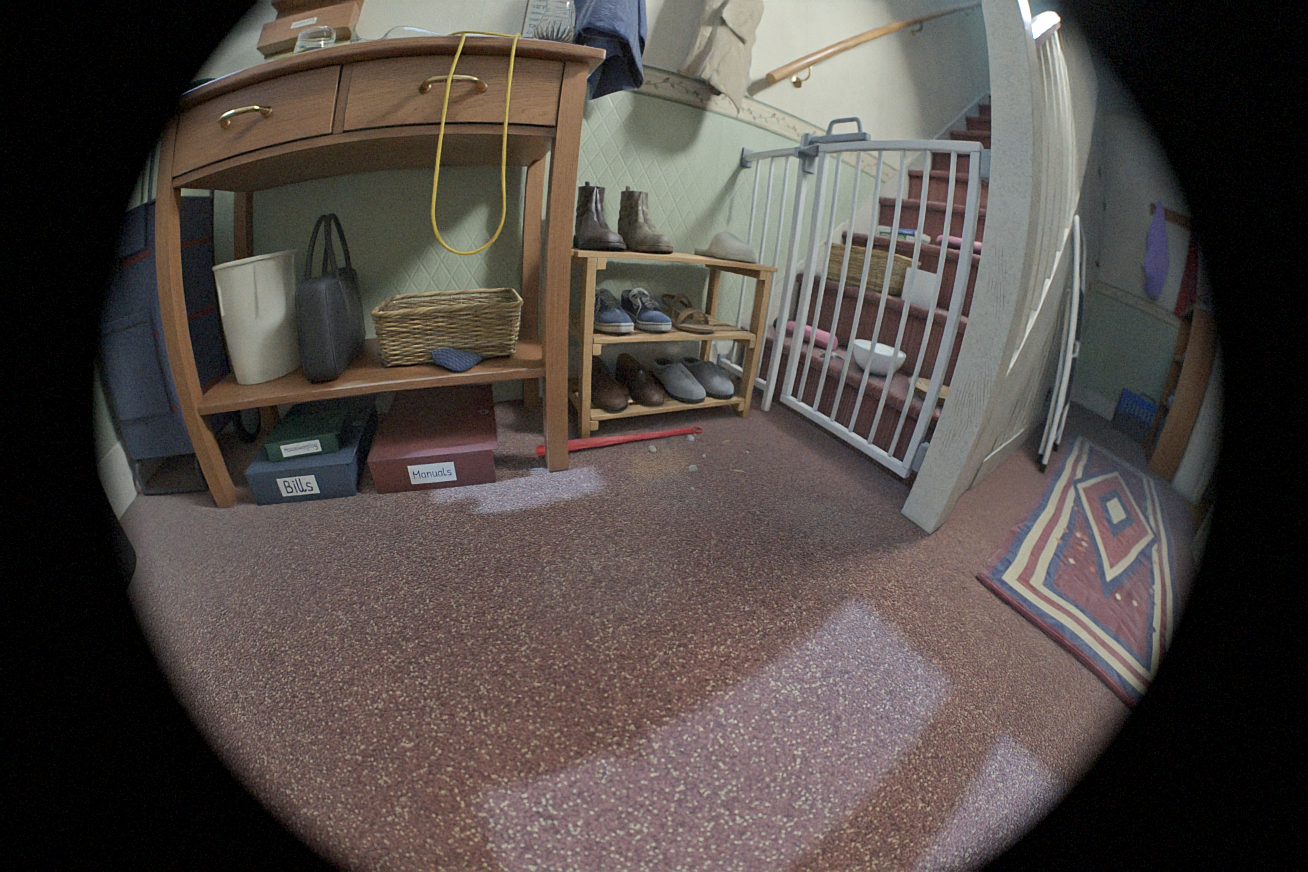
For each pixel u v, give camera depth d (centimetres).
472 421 77.4
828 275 123.9
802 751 30.2
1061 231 64.8
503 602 46.9
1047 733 21.7
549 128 52.3
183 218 32.0
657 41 80.9
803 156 84.4
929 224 120.5
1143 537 51.2
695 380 103.8
